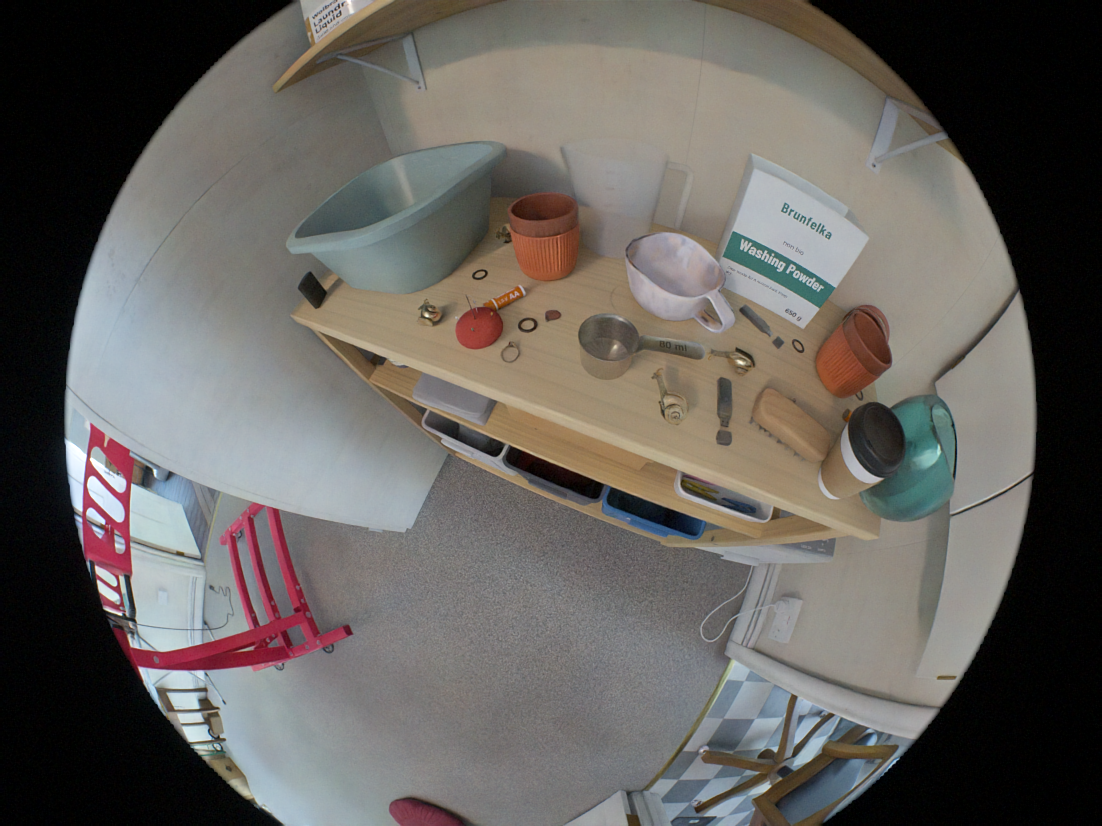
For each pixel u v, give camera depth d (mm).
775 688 664
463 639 906
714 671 770
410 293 353
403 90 263
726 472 236
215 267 206
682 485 463
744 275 292
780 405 221
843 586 443
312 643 752
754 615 759
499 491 1139
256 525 1093
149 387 137
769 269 263
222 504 1143
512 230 280
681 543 805
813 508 211
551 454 508
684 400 241
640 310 313
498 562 1029
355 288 377
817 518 216
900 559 281
